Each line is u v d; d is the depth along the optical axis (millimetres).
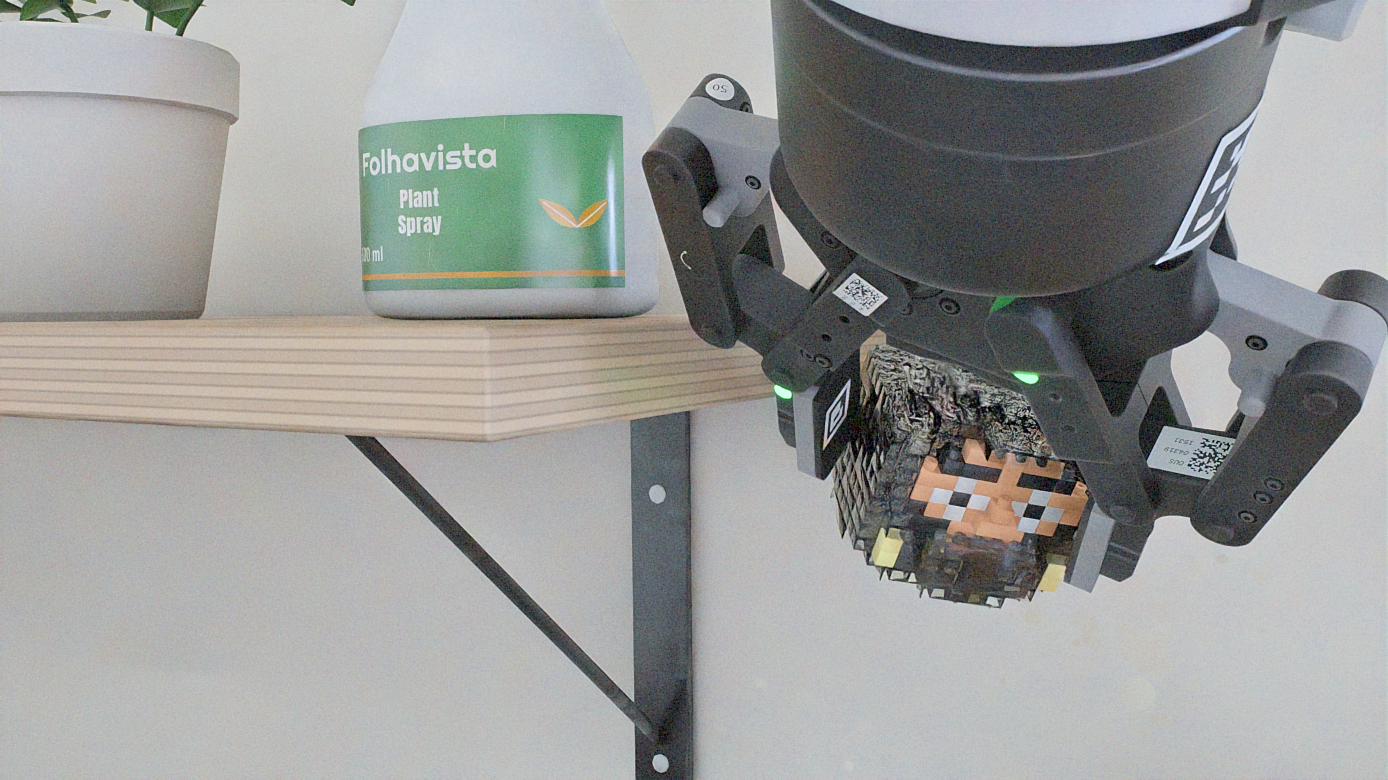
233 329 273
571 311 328
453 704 537
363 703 562
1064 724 414
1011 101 165
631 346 285
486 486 521
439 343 246
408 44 339
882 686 444
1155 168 177
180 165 417
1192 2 145
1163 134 172
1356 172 364
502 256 327
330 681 570
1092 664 409
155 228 414
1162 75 163
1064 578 298
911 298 247
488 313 332
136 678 634
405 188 335
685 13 463
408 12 343
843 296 243
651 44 470
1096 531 276
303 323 301
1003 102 165
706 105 257
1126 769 406
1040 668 417
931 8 149
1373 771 372
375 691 558
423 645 543
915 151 178
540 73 324
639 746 487
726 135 252
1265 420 221
